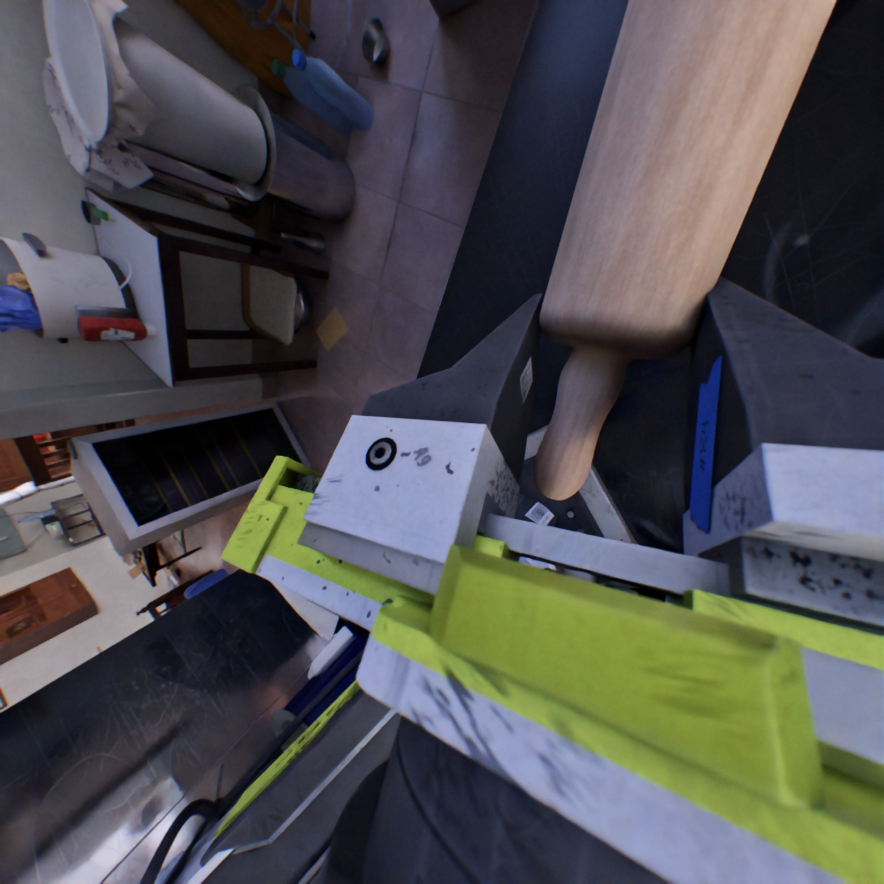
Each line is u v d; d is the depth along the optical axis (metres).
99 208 0.957
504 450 0.072
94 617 3.898
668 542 0.279
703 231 0.063
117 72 0.630
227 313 1.515
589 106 0.220
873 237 0.176
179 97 0.727
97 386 1.240
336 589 0.066
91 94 0.679
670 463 0.260
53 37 0.680
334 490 0.066
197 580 3.488
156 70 0.685
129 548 1.361
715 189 0.061
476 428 0.060
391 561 0.054
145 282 0.948
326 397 1.653
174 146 0.783
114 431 1.281
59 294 0.879
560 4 0.212
